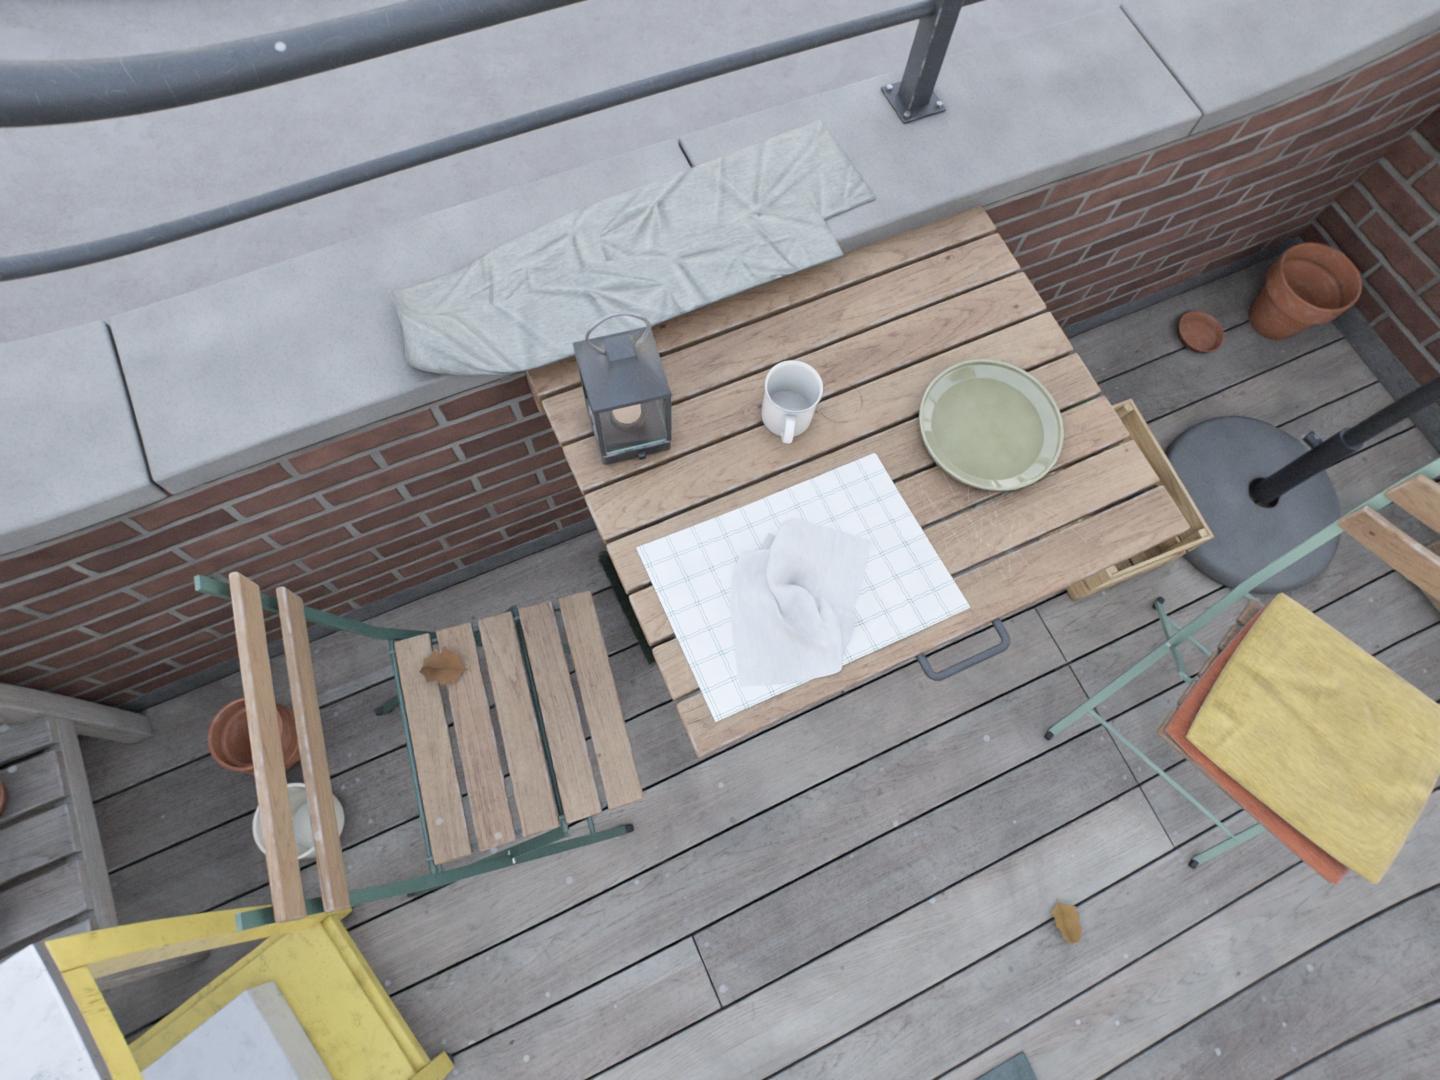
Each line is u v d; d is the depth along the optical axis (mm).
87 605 1299
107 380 1109
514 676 1334
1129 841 1771
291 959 1464
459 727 1303
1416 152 1958
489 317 1167
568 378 1200
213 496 1196
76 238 2071
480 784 1279
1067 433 1227
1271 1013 1680
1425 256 2004
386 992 1590
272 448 1119
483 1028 1582
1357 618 1970
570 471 1608
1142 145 1401
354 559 1553
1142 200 1644
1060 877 1739
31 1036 830
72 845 1364
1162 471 1885
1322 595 1983
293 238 2113
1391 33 1464
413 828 1687
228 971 1463
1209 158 1606
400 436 1266
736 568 1117
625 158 1282
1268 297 2119
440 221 1223
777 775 1765
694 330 1240
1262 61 1440
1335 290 2114
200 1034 1333
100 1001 877
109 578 1260
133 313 1143
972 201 1330
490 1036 1602
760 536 1142
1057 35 1431
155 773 1687
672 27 2427
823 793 1760
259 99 2247
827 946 1667
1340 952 1727
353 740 1733
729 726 1058
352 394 1126
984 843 1750
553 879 1673
